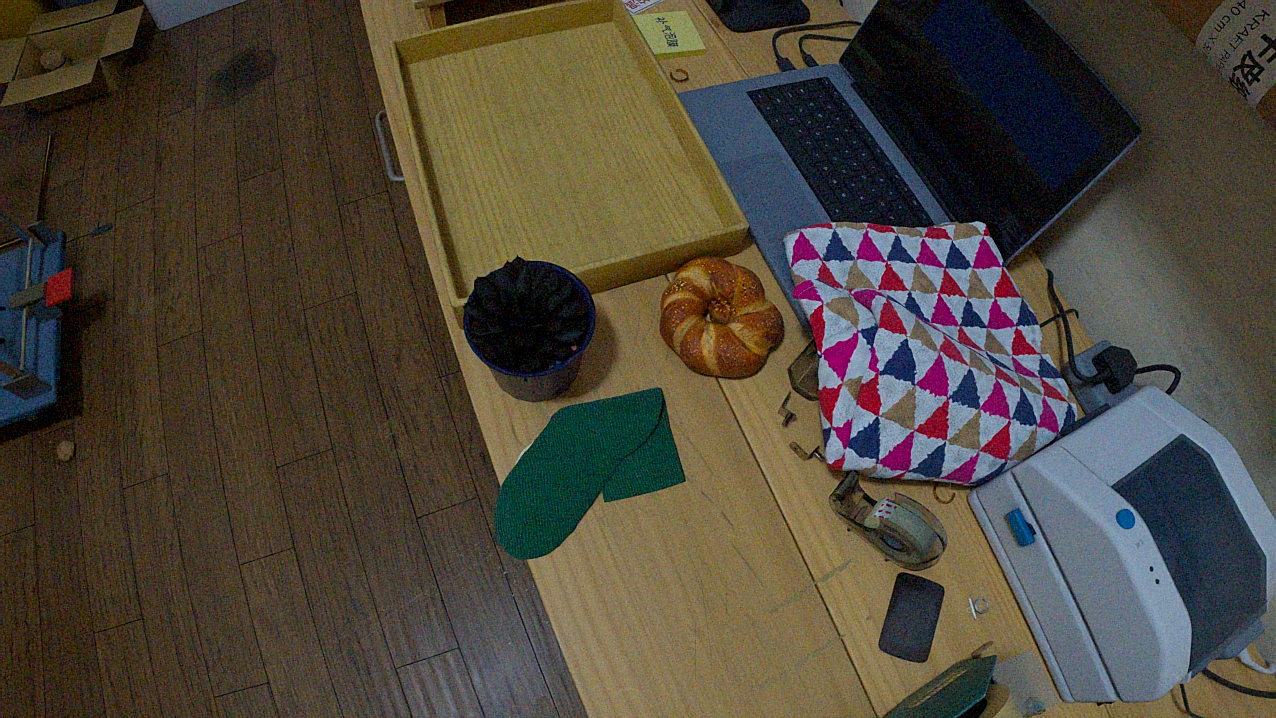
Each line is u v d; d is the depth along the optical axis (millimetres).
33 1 1665
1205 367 541
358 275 1488
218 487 1248
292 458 1293
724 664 485
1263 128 422
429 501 1285
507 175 657
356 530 1245
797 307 611
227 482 1255
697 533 528
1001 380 516
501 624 1197
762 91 729
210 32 1839
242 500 1243
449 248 615
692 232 645
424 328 1444
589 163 672
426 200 590
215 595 1153
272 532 1223
